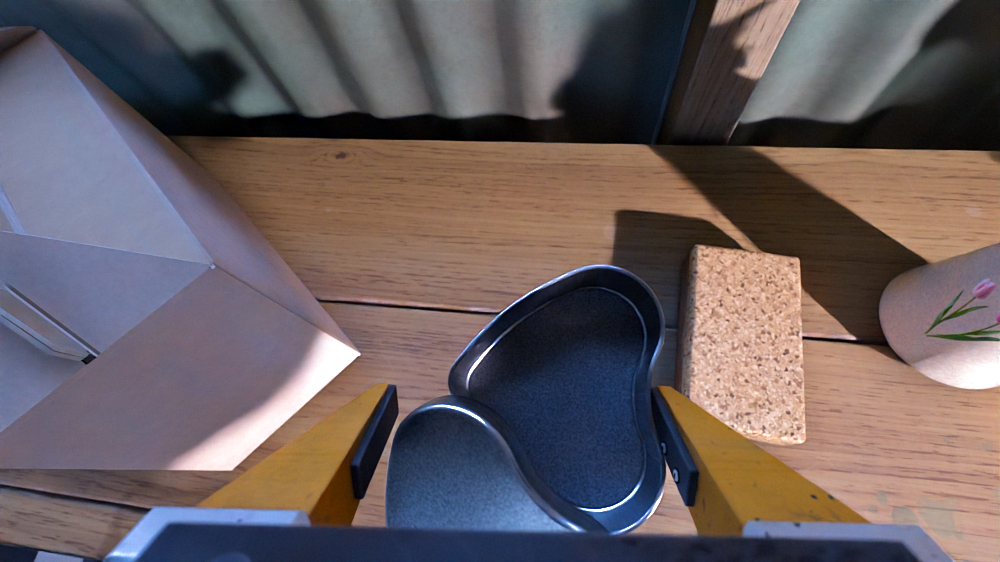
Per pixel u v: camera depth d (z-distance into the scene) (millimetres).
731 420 247
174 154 312
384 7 359
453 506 113
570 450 134
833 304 294
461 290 328
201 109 490
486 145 378
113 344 172
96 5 380
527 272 328
